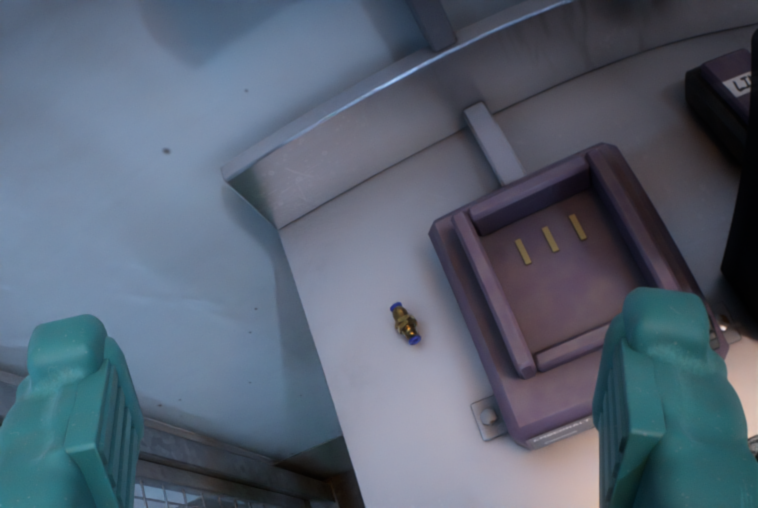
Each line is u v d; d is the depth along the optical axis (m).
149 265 0.608
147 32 0.363
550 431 0.389
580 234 0.381
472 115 0.450
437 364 0.475
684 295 0.100
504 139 0.437
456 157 0.481
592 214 0.379
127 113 0.427
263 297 0.717
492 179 0.465
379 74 0.421
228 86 0.427
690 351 0.097
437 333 0.477
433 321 0.480
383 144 0.480
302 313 0.773
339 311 0.520
